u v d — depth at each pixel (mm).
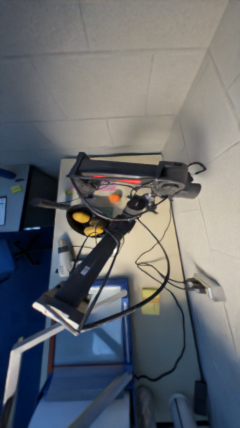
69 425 325
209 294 331
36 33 277
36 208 907
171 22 270
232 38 246
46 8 246
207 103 332
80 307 176
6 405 231
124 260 575
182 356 477
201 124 364
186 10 256
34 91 399
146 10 253
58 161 860
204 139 356
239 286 276
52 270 567
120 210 641
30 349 1149
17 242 1384
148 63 340
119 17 261
